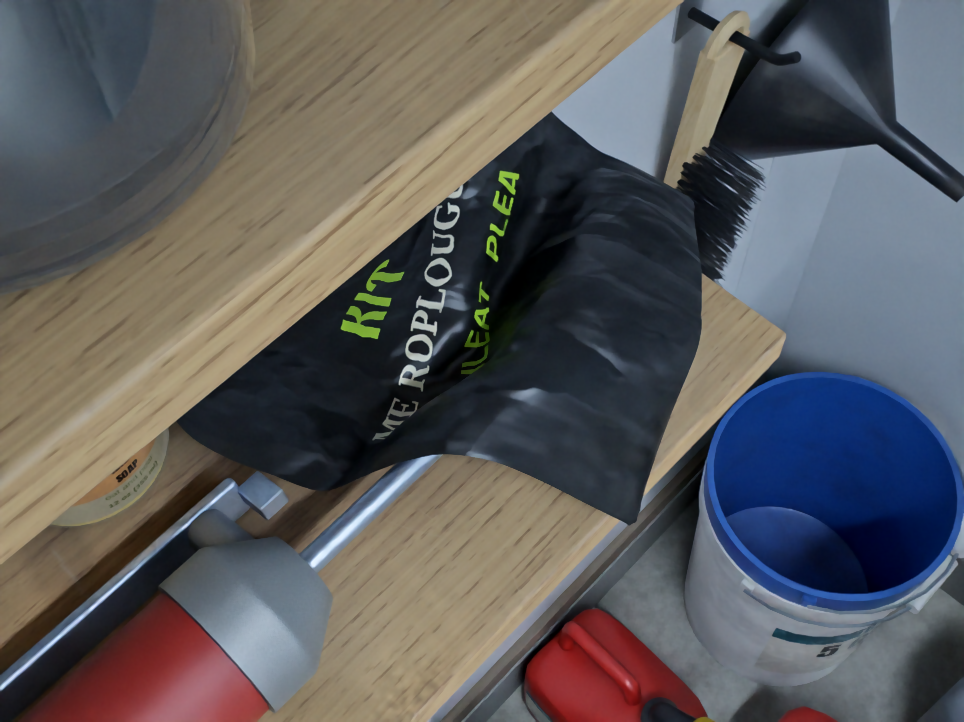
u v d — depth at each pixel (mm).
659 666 1674
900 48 1280
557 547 506
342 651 485
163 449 518
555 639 1711
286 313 224
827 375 1595
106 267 212
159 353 204
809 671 1733
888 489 1696
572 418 492
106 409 200
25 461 194
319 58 236
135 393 204
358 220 223
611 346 506
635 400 508
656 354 515
